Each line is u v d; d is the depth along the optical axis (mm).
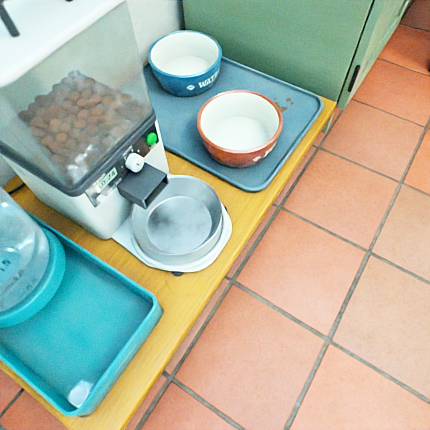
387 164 807
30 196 627
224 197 617
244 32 770
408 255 692
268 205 610
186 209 592
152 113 515
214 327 629
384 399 565
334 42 673
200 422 555
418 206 749
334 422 550
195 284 536
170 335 499
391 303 644
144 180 519
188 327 507
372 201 757
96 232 551
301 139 675
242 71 783
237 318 636
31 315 460
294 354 603
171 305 520
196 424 553
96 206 494
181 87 712
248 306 647
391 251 697
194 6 792
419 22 1085
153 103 737
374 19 604
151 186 514
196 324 632
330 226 728
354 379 581
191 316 512
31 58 311
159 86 764
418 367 588
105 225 541
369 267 681
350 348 606
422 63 987
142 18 749
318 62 725
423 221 730
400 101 912
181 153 654
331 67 717
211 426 551
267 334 621
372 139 847
